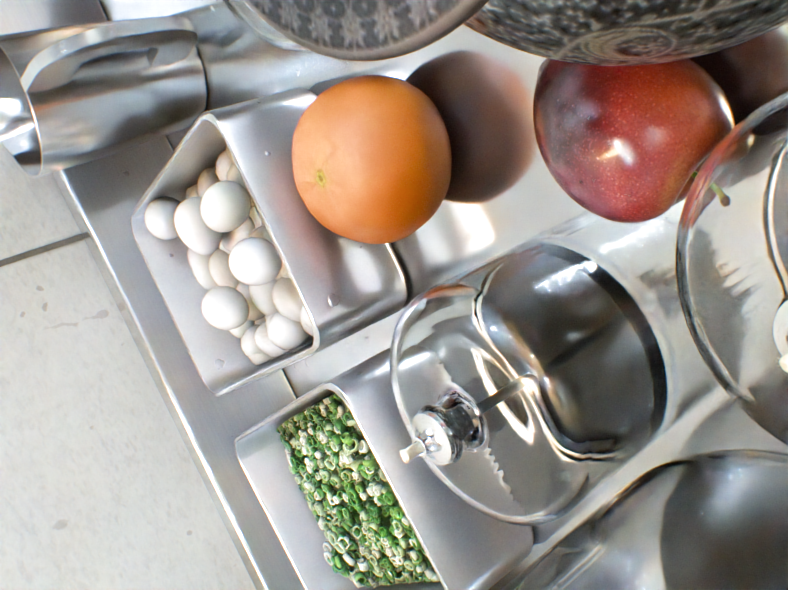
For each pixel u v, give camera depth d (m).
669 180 0.203
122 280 0.464
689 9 0.131
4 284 0.456
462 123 0.305
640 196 0.206
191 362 0.470
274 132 0.345
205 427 0.464
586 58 0.155
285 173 0.343
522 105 0.280
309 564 0.455
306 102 0.358
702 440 0.273
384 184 0.284
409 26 0.111
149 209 0.422
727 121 0.206
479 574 0.338
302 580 0.450
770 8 0.135
